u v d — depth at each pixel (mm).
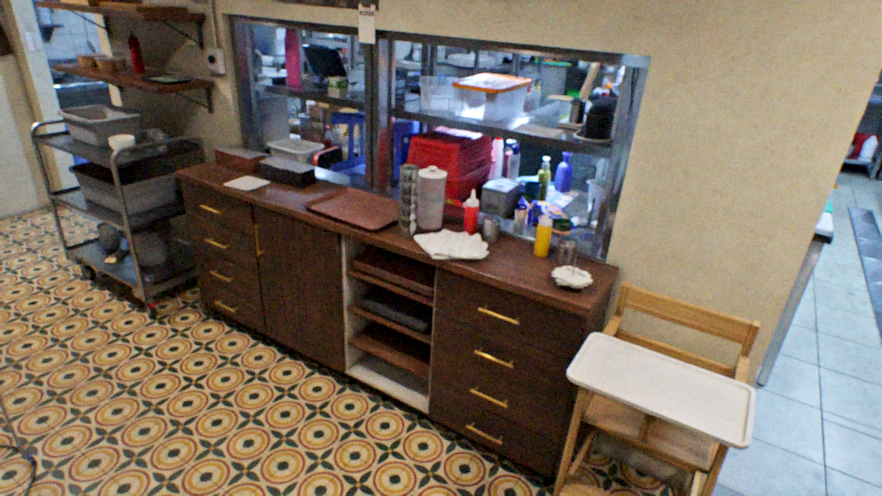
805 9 1368
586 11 1649
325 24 2259
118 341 2727
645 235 1793
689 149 1627
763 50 1444
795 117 1458
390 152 2476
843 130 1412
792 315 2463
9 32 3703
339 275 2210
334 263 2200
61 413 2268
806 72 1411
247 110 2754
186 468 2043
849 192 5601
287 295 2458
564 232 2113
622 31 1614
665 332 1875
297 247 2295
